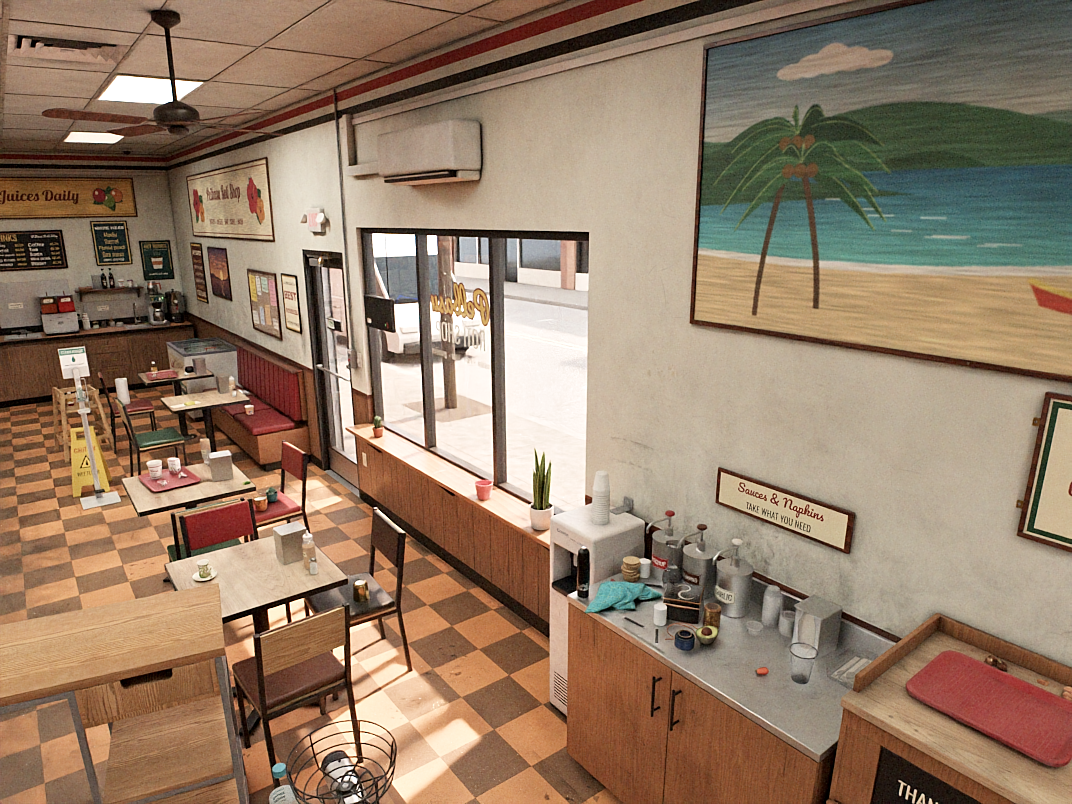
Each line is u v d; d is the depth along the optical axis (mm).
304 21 3405
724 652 2519
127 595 4614
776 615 2664
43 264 9672
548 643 4109
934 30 1959
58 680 2217
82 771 3113
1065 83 1737
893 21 2042
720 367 2805
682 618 2707
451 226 4237
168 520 5778
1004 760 1697
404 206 4665
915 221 2099
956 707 1873
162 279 10654
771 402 2641
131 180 10108
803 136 2338
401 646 4080
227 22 3409
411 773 3134
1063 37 1722
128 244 10270
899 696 1941
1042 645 2020
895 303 2192
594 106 3109
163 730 2716
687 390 2965
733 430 2807
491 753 3255
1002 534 2062
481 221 3973
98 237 10015
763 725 2179
